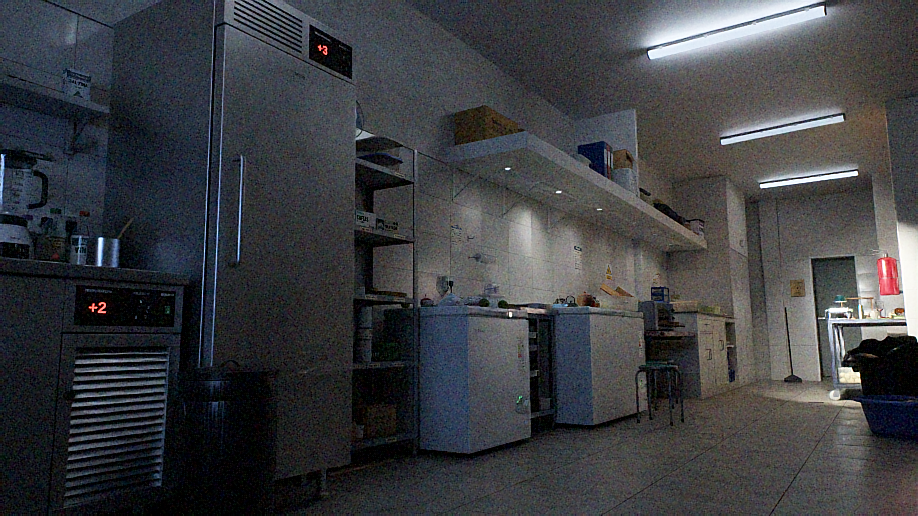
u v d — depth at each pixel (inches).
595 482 116.91
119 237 95.44
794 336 424.09
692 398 284.77
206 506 73.30
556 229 254.55
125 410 80.03
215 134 90.59
